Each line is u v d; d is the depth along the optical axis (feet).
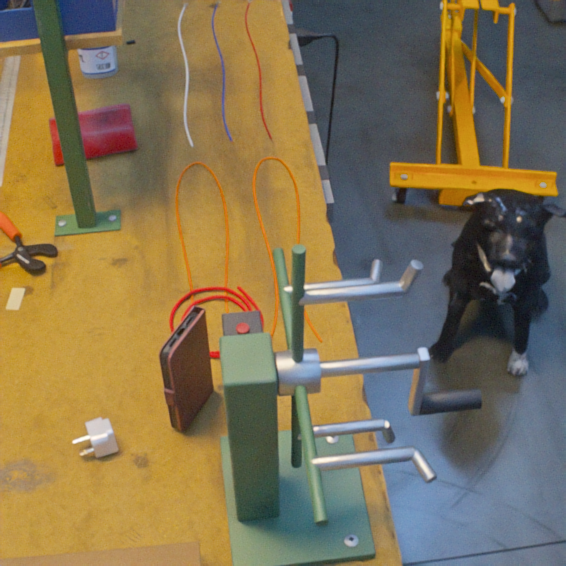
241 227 4.426
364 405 3.797
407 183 8.526
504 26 11.089
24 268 4.193
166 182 4.612
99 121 4.882
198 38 5.485
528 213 6.294
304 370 2.826
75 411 3.701
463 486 6.882
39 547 3.304
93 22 3.639
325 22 10.903
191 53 5.374
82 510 3.416
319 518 2.552
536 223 6.315
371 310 7.950
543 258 6.995
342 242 8.460
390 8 11.202
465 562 6.480
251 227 4.429
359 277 8.190
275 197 4.574
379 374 7.515
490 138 9.579
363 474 3.587
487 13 11.271
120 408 3.724
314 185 4.645
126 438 3.633
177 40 5.464
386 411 7.286
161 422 3.692
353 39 10.680
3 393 3.737
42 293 4.099
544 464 7.037
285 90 5.162
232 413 2.842
